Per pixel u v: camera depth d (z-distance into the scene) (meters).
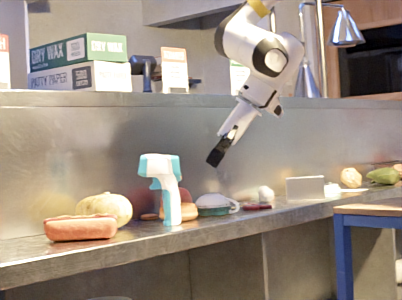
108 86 1.720
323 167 2.497
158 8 5.480
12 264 1.155
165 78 2.094
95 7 5.222
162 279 1.833
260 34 1.566
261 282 1.757
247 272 1.785
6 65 1.691
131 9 5.511
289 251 2.294
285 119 2.323
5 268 1.144
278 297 2.236
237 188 2.107
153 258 1.811
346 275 1.636
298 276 2.330
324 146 2.509
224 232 1.589
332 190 2.216
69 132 1.629
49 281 1.555
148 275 1.794
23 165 1.526
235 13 1.645
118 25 5.396
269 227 1.725
